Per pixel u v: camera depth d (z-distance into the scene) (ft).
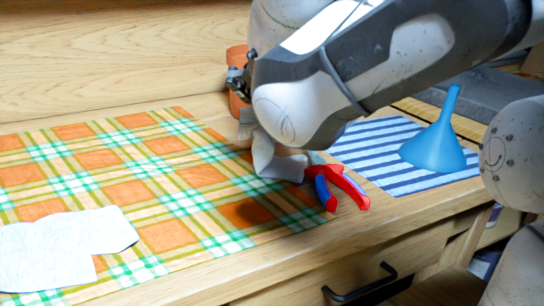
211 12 3.229
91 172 2.479
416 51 0.979
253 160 2.564
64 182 2.382
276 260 1.984
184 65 3.323
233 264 1.946
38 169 2.472
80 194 2.301
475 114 3.464
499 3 0.829
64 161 2.557
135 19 2.989
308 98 1.278
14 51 2.726
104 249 1.945
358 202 2.349
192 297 1.812
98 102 3.136
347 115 1.241
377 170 2.684
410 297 2.541
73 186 2.357
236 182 2.483
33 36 2.737
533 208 1.379
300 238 2.119
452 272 2.734
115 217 2.083
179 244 2.028
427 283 2.642
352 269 2.422
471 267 5.701
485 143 1.437
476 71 4.083
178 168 2.568
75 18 2.805
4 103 2.839
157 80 3.275
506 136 1.343
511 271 1.681
